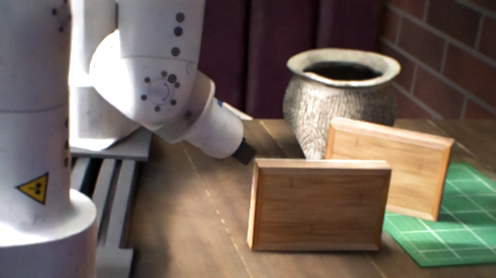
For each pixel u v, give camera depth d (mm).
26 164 694
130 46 794
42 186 708
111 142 1120
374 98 1195
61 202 730
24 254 701
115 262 841
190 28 804
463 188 1215
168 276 923
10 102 671
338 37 1953
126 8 789
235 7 1877
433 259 1007
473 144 1398
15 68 659
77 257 732
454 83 1709
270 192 967
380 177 983
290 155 1284
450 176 1253
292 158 1274
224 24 1881
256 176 964
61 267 722
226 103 1929
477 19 1623
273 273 949
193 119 872
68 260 725
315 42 1964
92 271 764
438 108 1774
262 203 970
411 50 1884
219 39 1887
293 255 992
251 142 1321
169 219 1050
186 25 800
